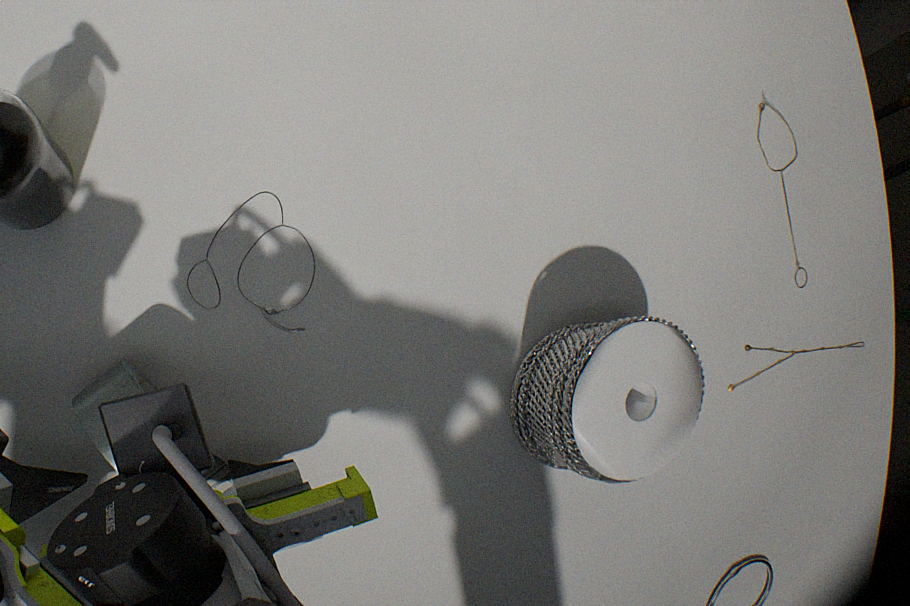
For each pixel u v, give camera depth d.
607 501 0.409
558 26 0.542
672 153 0.508
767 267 0.475
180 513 0.220
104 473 0.410
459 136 0.505
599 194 0.493
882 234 0.487
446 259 0.472
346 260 0.470
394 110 0.509
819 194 0.500
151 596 0.201
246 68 0.515
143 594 0.193
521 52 0.531
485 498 0.412
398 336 0.453
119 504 0.236
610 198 0.492
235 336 0.448
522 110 0.514
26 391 0.426
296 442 0.425
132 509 0.228
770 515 0.394
